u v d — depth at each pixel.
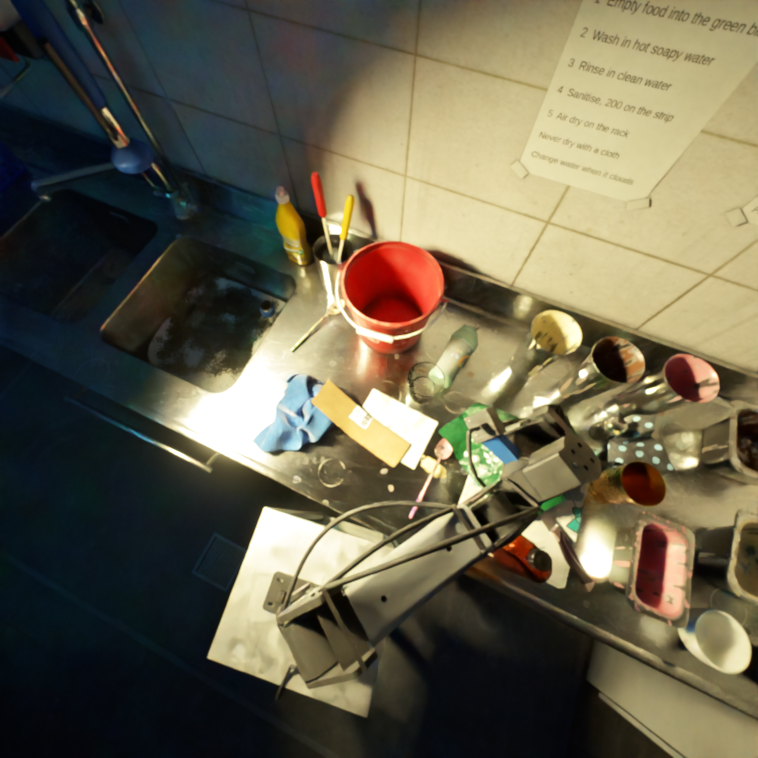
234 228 1.046
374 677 0.688
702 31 0.392
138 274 0.987
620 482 0.669
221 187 0.974
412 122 0.615
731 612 0.694
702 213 0.548
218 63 0.674
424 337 0.914
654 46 0.416
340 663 0.338
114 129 0.537
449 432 0.812
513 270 0.808
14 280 1.101
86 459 1.691
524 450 0.505
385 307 0.942
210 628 1.444
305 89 0.646
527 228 0.700
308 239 1.011
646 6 0.393
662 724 1.026
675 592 0.630
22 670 1.396
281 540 0.776
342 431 0.826
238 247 1.020
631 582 0.625
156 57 0.721
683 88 0.437
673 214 0.566
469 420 0.506
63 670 1.396
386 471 0.793
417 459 0.801
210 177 0.981
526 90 0.507
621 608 0.697
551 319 0.761
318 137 0.722
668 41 0.408
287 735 1.323
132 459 1.691
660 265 0.649
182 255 1.074
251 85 0.685
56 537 1.568
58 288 1.223
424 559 0.385
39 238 1.119
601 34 0.427
